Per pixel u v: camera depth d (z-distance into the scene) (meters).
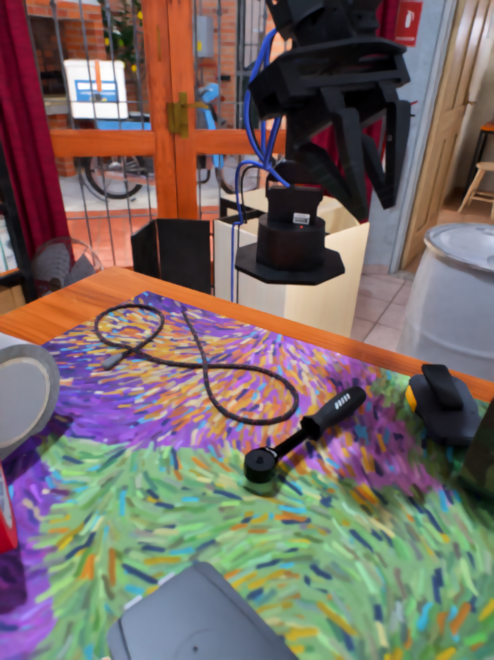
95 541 0.364
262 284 1.806
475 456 0.366
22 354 0.414
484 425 0.363
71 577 0.338
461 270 1.385
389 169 0.359
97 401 0.509
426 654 0.301
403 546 0.368
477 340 1.425
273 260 0.809
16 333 0.626
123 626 0.279
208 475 0.424
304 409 0.508
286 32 0.354
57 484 0.410
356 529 0.380
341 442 0.466
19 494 0.400
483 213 4.455
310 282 0.780
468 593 0.337
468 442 0.454
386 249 3.017
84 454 0.442
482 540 0.375
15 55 1.963
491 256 1.413
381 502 0.404
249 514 0.390
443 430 0.459
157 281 0.782
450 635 0.312
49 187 2.219
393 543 0.370
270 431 0.477
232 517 0.387
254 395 0.526
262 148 0.747
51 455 0.439
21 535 0.366
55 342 0.608
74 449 0.447
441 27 2.381
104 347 0.601
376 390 0.541
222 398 0.520
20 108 2.071
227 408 0.506
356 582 0.341
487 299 1.362
